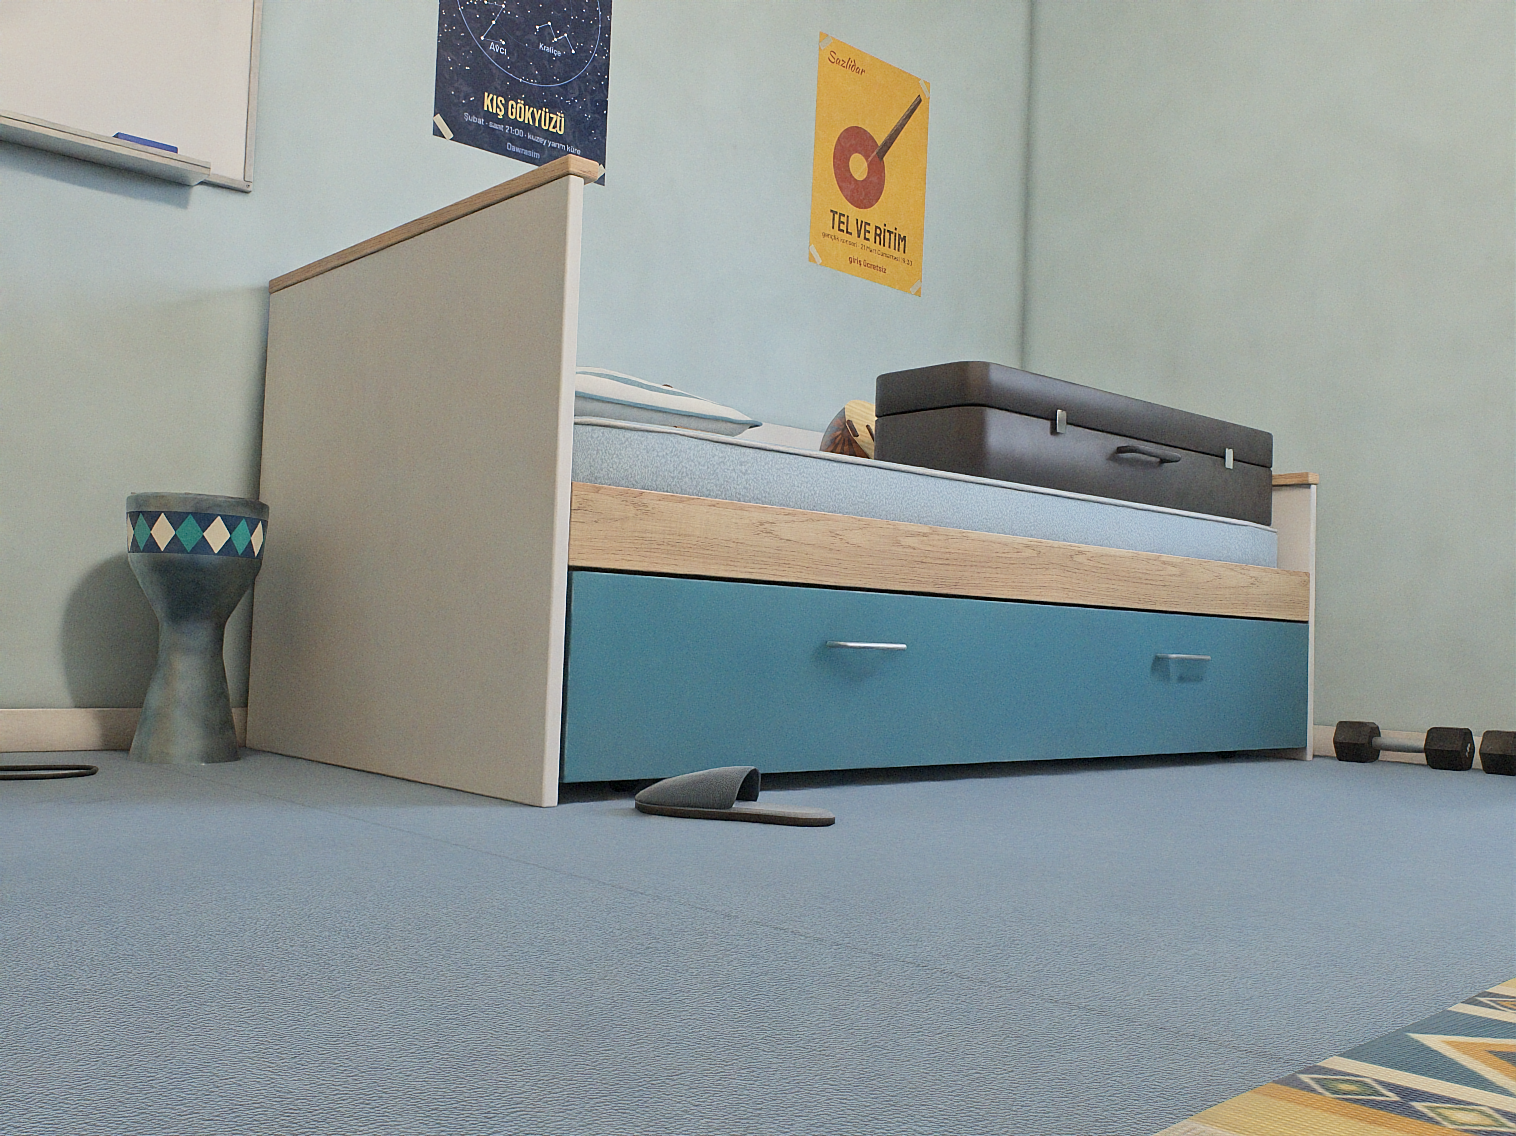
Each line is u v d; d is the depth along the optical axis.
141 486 2.397
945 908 1.182
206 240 2.478
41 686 2.286
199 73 2.462
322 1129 0.610
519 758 1.817
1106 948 1.044
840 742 2.125
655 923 1.077
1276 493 3.199
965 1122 0.649
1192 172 3.657
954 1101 0.678
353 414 2.245
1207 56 3.645
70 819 1.523
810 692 2.084
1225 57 3.605
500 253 1.932
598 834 1.551
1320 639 3.320
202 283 2.472
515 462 1.870
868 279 3.610
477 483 1.940
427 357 2.071
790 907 1.162
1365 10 3.333
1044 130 4.027
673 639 1.913
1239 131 3.562
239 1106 0.636
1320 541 3.335
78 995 0.813
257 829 1.498
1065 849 1.563
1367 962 1.027
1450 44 3.179
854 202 3.580
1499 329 3.061
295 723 2.336
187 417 2.450
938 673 2.278
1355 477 3.281
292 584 2.380
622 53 3.096
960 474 2.391
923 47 3.770
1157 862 1.489
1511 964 1.038
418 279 2.108
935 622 2.275
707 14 3.263
